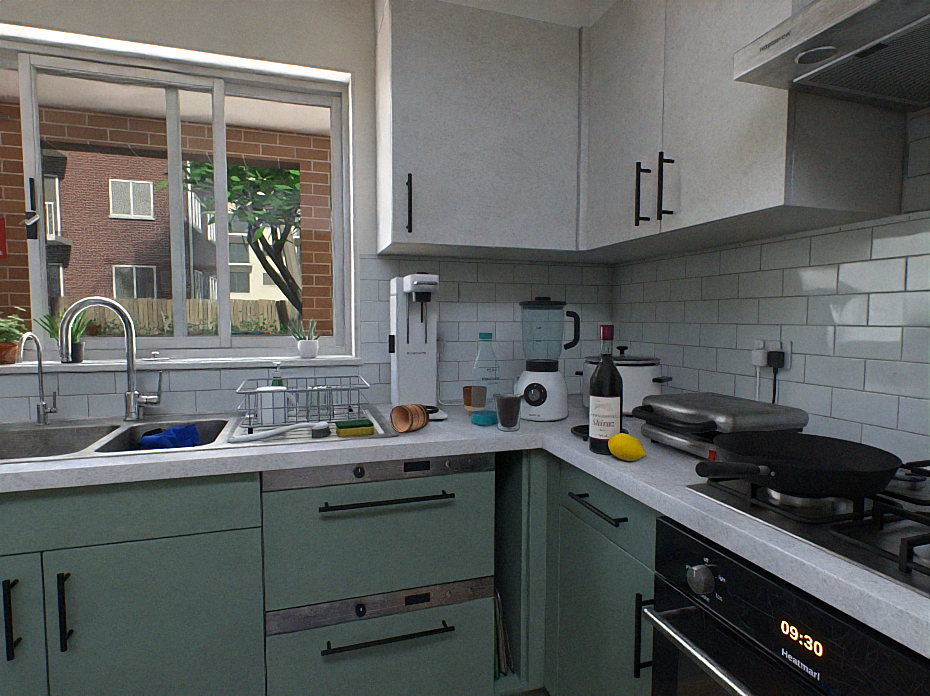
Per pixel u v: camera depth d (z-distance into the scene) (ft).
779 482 2.639
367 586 4.395
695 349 5.620
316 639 4.291
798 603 2.248
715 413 3.627
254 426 4.622
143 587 3.871
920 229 3.564
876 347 3.851
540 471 4.833
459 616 4.673
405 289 5.322
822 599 2.164
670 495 3.061
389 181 5.175
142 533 3.846
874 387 3.869
